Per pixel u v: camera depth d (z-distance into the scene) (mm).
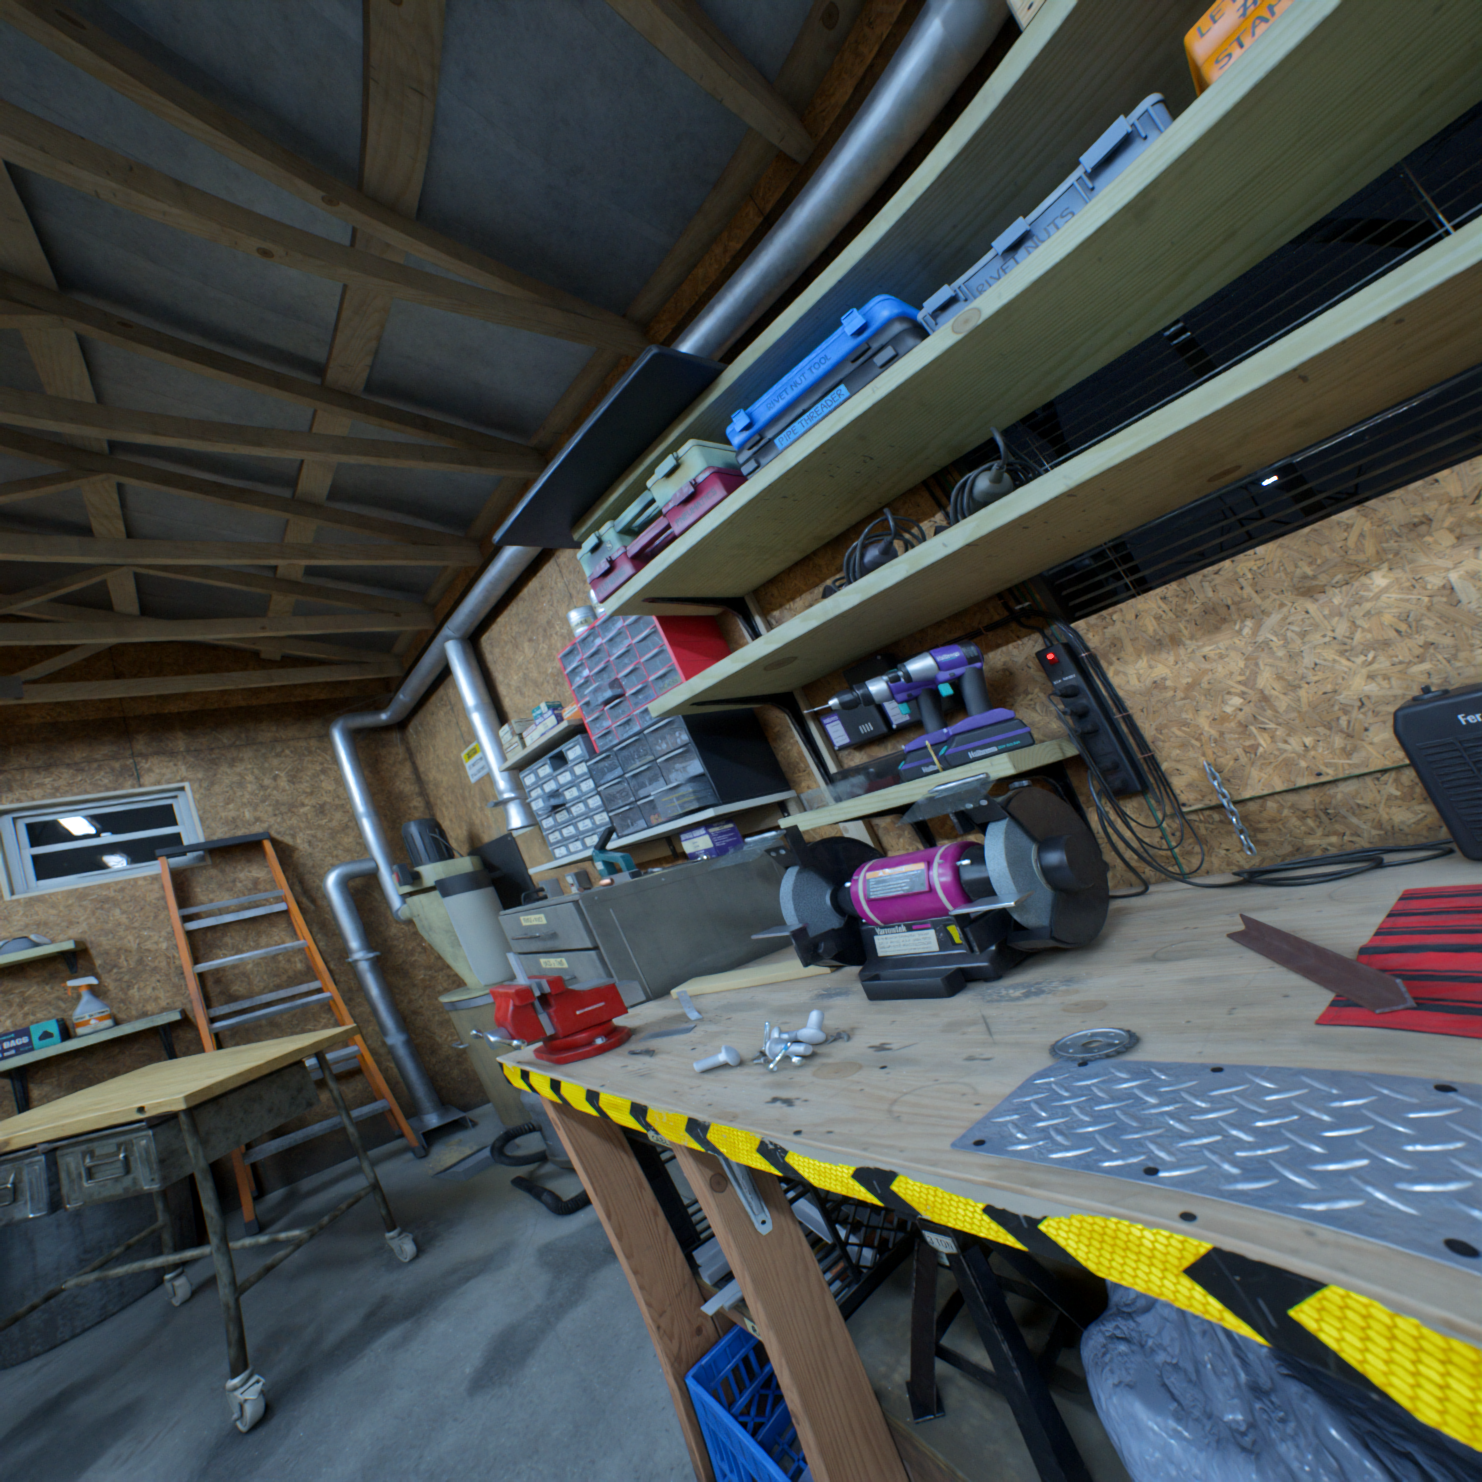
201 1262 2026
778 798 1552
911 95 931
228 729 3092
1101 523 882
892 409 909
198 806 2887
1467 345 609
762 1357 1004
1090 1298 768
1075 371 904
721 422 1169
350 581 2786
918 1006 789
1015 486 880
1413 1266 254
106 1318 1875
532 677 2402
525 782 2240
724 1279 969
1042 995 697
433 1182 2197
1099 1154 371
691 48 987
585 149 1254
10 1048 2140
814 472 1048
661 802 1744
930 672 1035
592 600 1779
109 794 2697
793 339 980
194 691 3063
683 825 1534
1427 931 532
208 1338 1622
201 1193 1392
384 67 1114
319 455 1649
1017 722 988
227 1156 2413
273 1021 2701
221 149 1151
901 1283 873
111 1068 2340
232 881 2846
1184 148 583
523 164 1271
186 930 2626
